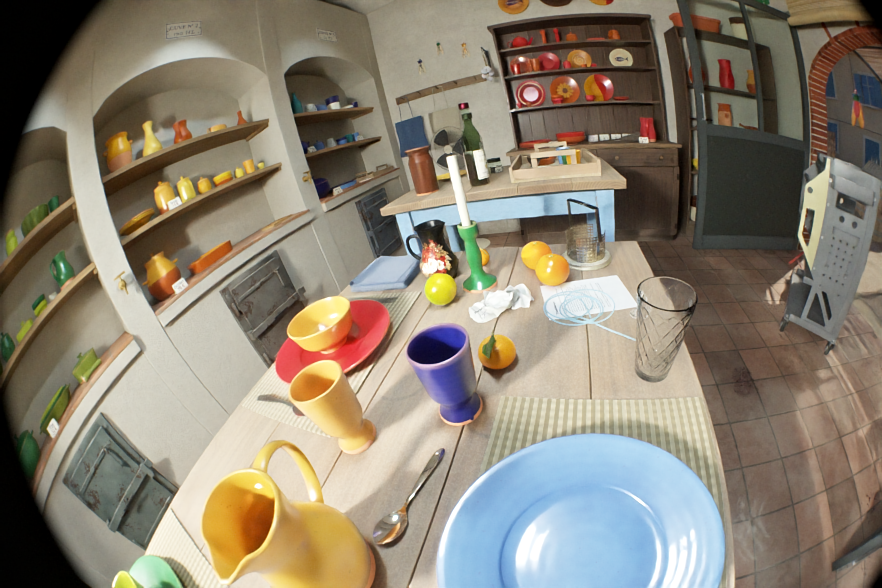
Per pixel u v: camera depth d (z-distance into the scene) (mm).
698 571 138
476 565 208
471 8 1821
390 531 260
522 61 2054
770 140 1325
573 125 2309
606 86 2002
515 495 269
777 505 501
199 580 146
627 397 362
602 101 1944
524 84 2176
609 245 753
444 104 2461
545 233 2518
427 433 383
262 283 1369
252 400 483
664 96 1903
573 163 854
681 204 2317
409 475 329
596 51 1839
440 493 305
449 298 631
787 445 658
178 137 862
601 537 212
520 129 2450
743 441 783
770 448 695
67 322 380
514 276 706
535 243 679
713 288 1613
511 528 243
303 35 1345
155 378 746
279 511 145
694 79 1331
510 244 2808
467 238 627
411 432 388
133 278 662
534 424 359
